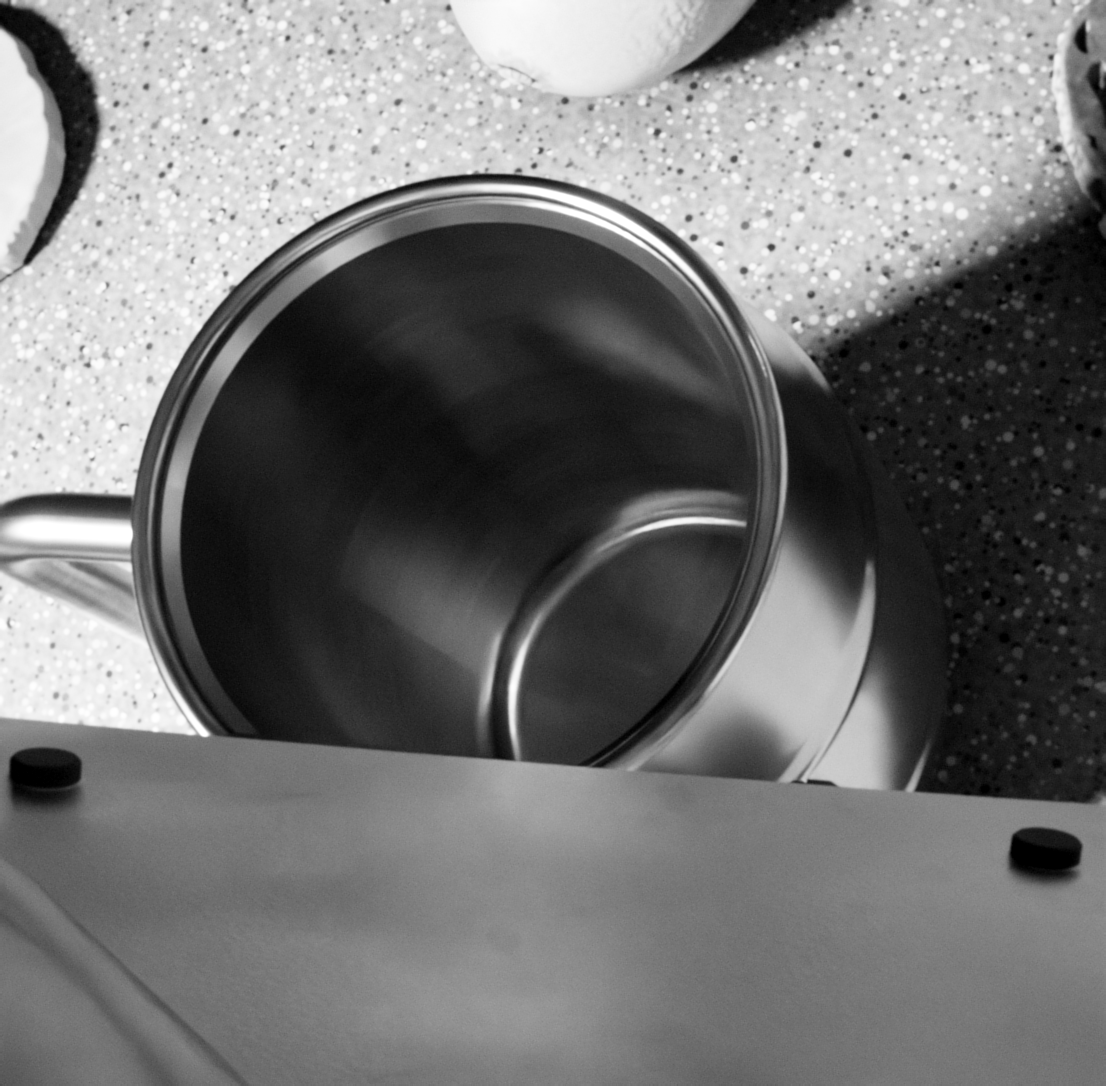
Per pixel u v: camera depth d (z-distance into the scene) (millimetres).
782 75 467
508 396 379
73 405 496
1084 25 434
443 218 323
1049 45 452
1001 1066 152
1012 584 426
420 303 344
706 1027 156
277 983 157
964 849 196
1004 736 419
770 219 460
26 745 202
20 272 510
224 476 335
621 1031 154
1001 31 456
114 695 475
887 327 447
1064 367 434
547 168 477
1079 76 431
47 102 509
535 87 483
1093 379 432
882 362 445
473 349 361
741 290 457
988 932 177
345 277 330
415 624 401
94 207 508
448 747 406
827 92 463
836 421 331
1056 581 424
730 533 435
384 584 388
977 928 178
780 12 471
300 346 337
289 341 334
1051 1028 159
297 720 337
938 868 191
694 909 178
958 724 422
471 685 425
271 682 337
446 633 413
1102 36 432
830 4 469
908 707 357
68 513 349
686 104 472
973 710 422
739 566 297
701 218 464
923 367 442
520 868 183
